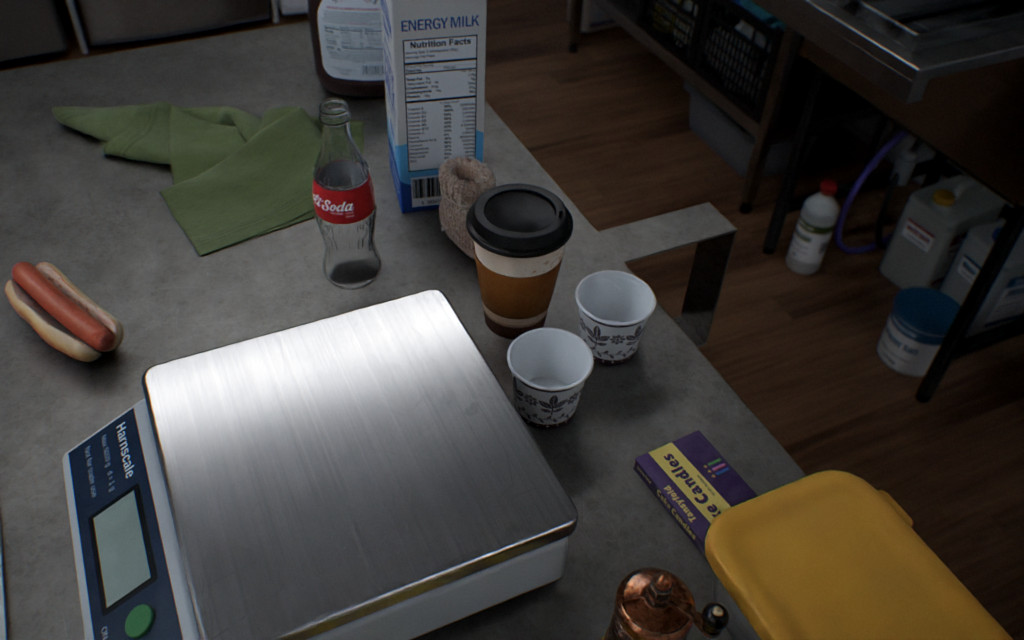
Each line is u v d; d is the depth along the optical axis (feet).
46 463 2.127
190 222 2.810
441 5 2.443
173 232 2.782
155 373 1.988
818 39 4.380
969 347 6.064
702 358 2.454
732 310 6.985
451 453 1.851
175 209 2.840
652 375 2.401
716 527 1.784
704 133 8.696
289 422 1.898
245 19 9.967
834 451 5.990
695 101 8.661
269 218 2.837
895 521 1.808
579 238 2.825
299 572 1.640
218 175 2.931
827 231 7.024
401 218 2.872
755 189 7.746
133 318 2.497
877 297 7.154
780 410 6.241
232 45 3.693
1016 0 4.241
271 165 2.974
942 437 6.109
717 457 2.155
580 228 2.863
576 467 2.169
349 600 1.603
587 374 2.148
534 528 1.725
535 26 10.506
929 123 5.440
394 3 2.409
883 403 6.321
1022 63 4.784
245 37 3.749
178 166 2.982
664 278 7.241
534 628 1.861
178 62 3.574
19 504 2.041
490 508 1.756
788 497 1.843
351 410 1.928
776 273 7.333
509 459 1.845
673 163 8.474
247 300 2.566
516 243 2.204
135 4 9.347
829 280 7.289
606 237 2.836
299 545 1.682
